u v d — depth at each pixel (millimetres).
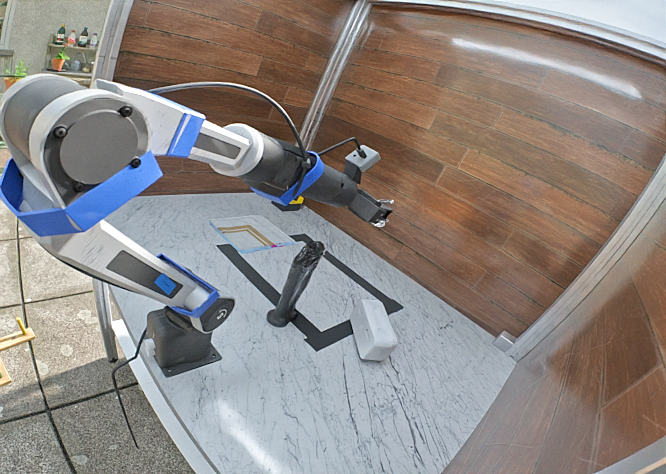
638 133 446
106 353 984
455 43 659
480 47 622
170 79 641
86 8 2253
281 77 831
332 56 872
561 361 367
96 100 114
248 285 616
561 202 577
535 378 409
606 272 499
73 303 1177
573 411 215
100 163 134
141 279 238
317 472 314
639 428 119
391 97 811
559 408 247
